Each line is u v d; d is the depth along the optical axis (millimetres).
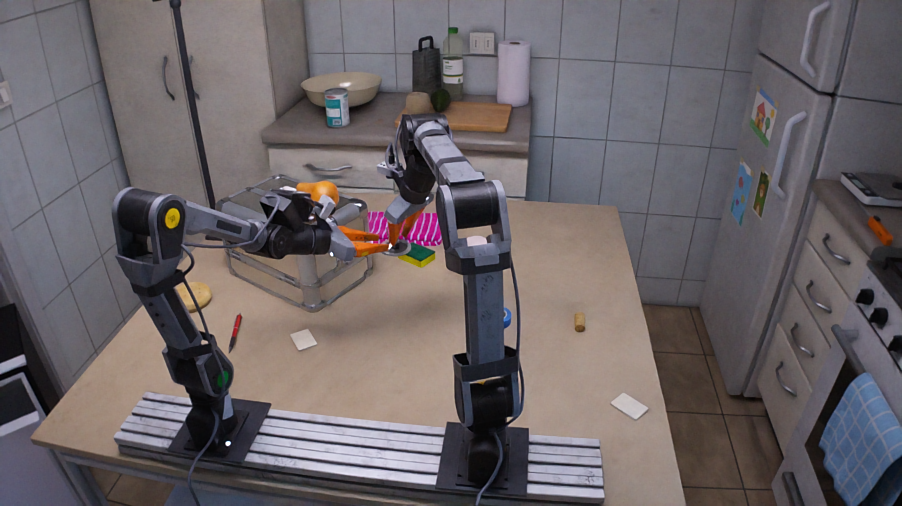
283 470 908
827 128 1520
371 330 1269
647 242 2440
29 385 1396
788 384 1703
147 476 977
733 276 2081
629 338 1241
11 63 1561
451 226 755
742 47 1985
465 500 889
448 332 1263
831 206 1459
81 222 1970
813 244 1613
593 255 1535
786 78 1667
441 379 1138
